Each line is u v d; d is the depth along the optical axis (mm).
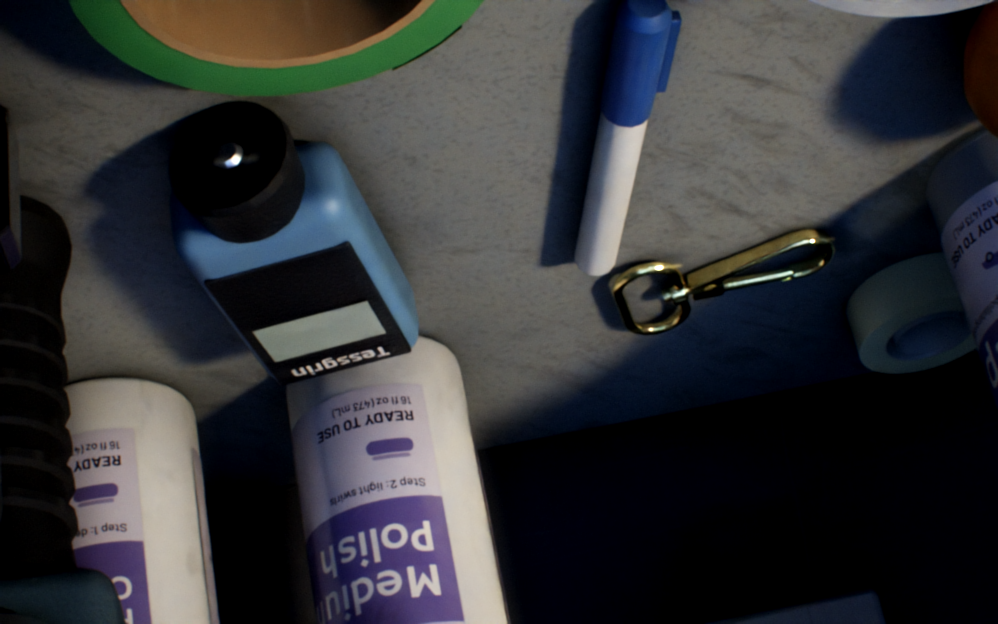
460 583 544
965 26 498
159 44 409
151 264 531
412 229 540
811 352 660
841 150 544
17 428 451
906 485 662
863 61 505
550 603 648
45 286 483
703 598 645
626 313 594
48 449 456
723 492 667
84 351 567
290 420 599
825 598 595
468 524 560
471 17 458
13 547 431
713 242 578
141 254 525
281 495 680
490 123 500
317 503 566
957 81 521
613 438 682
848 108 524
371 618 536
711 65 494
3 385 456
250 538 670
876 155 550
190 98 466
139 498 558
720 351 645
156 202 504
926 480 662
